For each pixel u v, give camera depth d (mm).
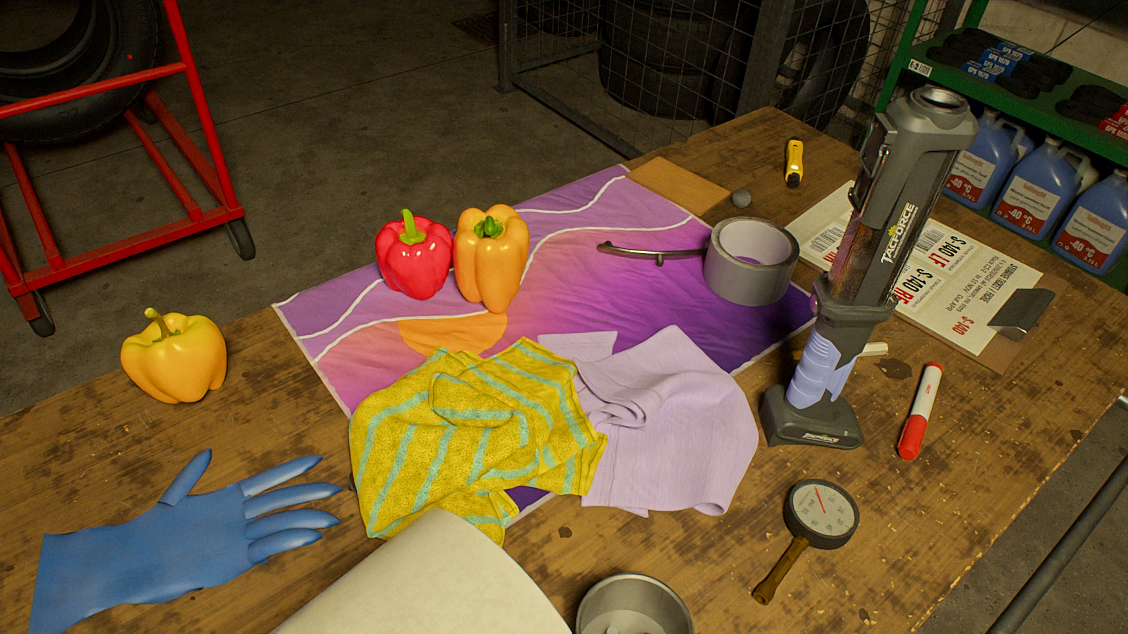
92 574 550
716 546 603
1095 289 878
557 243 891
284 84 2869
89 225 2159
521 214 930
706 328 793
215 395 695
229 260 2068
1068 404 736
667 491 627
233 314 1909
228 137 2559
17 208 2207
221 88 2826
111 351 1793
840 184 1016
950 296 848
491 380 696
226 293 1967
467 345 758
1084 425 716
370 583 403
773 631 552
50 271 1704
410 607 383
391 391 638
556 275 846
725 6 2488
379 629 374
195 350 638
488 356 748
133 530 579
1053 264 911
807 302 833
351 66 3010
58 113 2049
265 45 3130
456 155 2532
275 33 3227
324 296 801
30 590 546
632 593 536
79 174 2355
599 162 2540
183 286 1980
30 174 2344
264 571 569
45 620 525
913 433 677
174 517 591
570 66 3097
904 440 675
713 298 829
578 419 661
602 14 3007
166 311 1906
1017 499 649
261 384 708
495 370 712
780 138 1110
